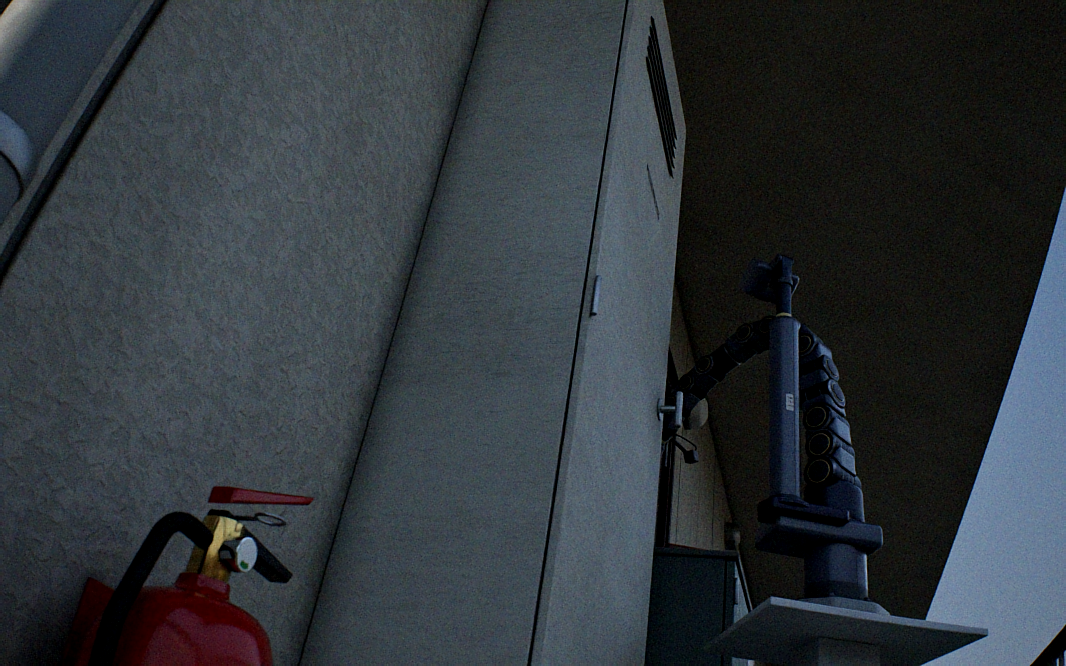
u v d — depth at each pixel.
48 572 0.628
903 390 4.140
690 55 2.683
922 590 6.495
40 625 0.614
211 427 0.822
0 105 0.484
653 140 1.599
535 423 1.040
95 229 0.690
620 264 1.293
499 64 1.456
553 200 1.244
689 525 3.866
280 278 0.935
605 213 1.208
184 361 0.789
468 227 1.258
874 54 2.577
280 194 0.939
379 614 0.954
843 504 1.433
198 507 0.801
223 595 0.648
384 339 1.156
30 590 0.609
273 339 0.920
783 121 2.851
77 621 0.647
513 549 0.956
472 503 1.001
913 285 3.466
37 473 0.626
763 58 2.653
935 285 3.445
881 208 3.126
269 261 0.917
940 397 4.145
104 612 0.560
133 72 0.732
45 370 0.638
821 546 1.406
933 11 2.416
